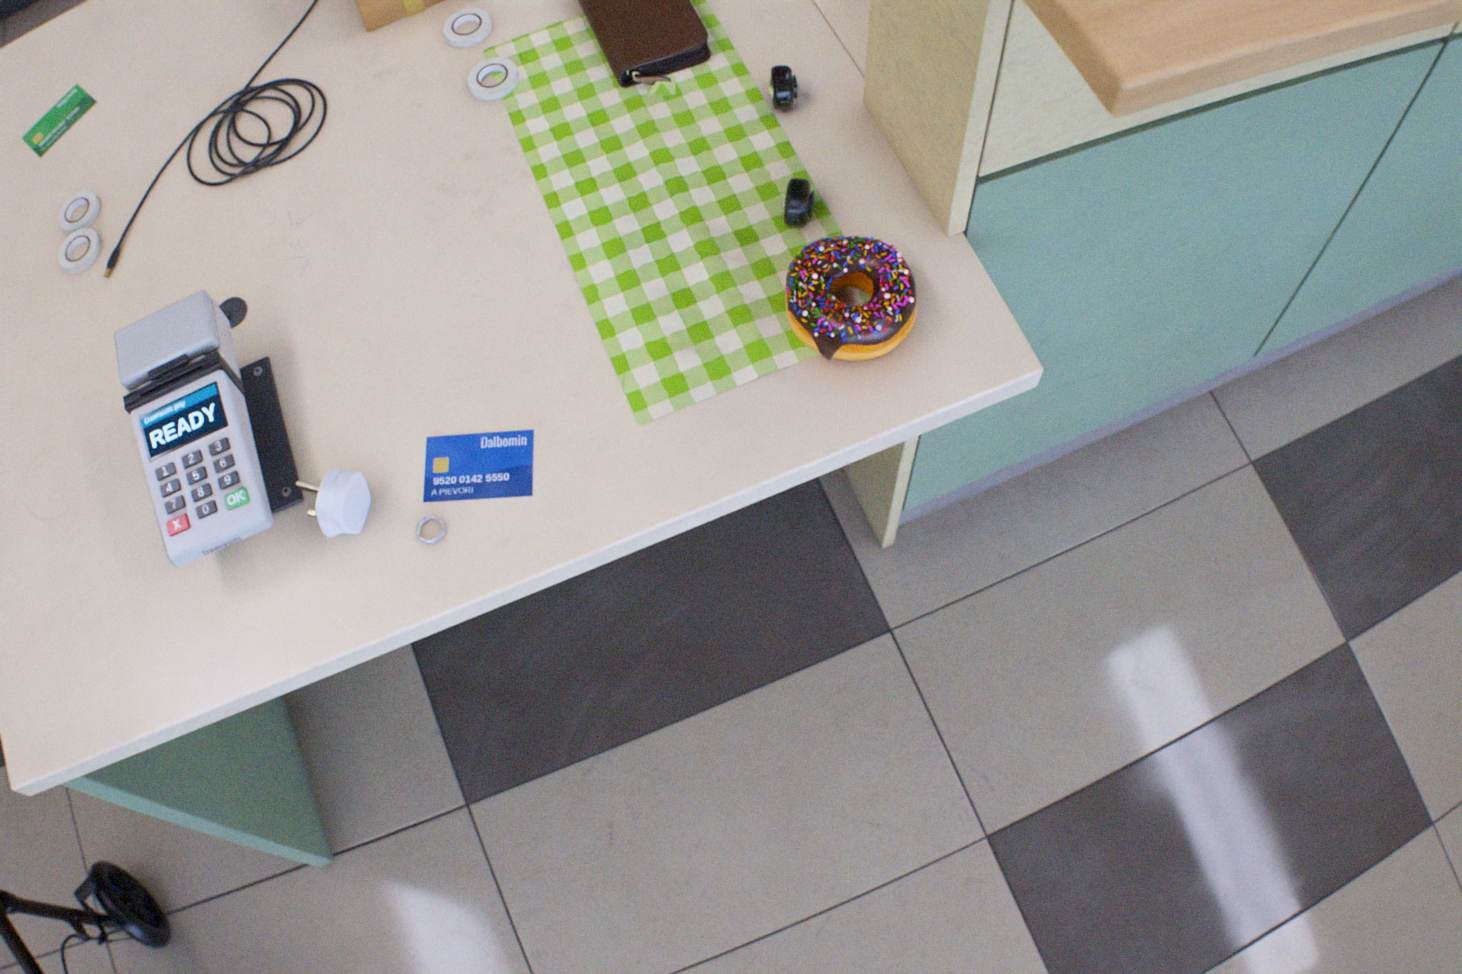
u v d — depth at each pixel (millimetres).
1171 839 1477
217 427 829
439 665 1602
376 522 884
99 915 1346
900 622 1607
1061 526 1651
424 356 937
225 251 988
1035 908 1452
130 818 1521
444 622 869
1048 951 1430
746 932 1456
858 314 879
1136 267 1167
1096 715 1546
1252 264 1290
